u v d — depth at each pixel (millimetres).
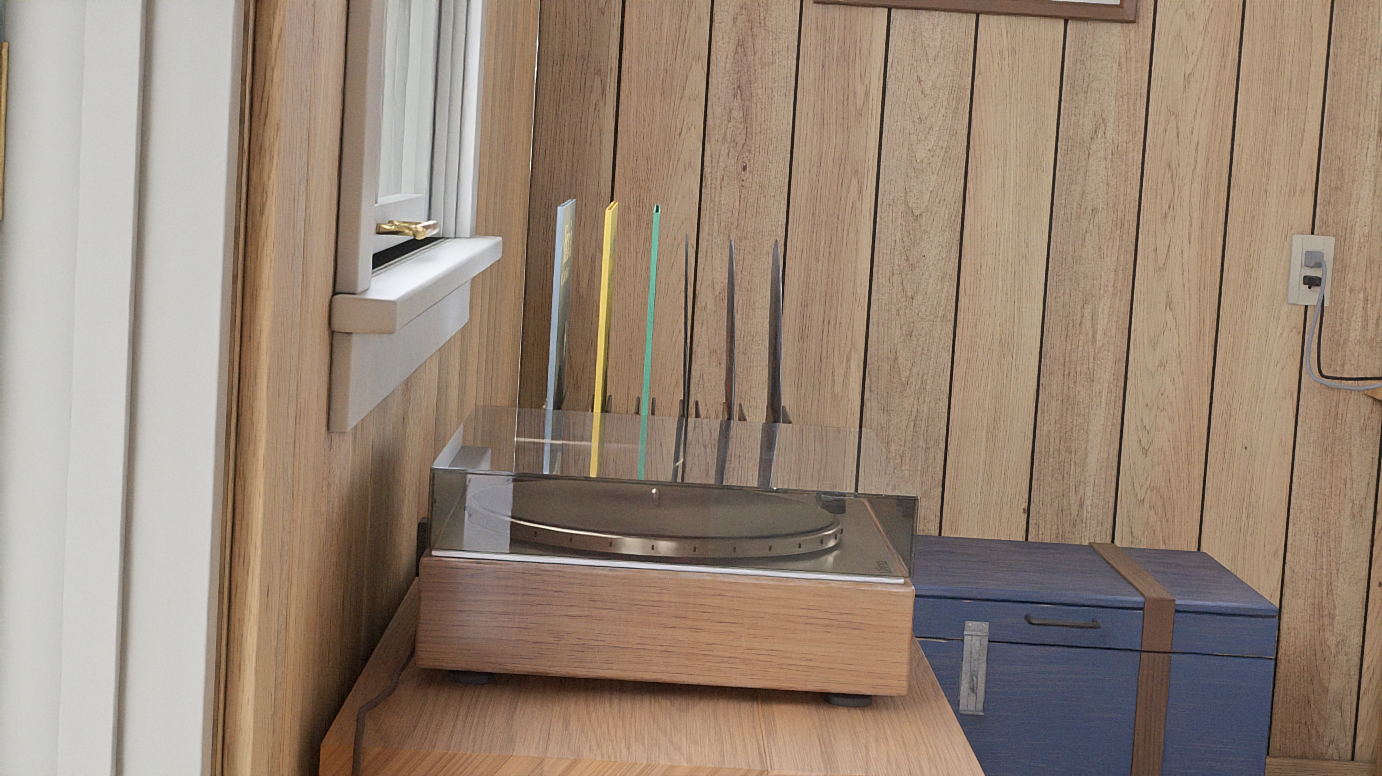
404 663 1817
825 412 4112
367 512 1974
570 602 1815
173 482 1284
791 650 1819
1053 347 4105
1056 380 4110
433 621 1815
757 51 4053
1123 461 4124
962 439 4118
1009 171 4075
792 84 4059
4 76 1259
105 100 1253
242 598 1330
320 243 1606
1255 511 4134
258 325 1315
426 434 2456
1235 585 3731
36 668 1293
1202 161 4076
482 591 1813
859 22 4050
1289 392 4115
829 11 4048
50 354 1277
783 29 4050
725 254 4085
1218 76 4063
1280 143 4075
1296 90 4066
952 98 4063
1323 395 4116
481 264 2436
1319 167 4080
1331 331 4106
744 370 4104
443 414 2644
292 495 1555
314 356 1610
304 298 1549
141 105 1262
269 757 1403
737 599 1815
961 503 4129
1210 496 4131
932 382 4109
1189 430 4120
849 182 4075
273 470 1353
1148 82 4064
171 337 1277
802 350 4102
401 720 1719
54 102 1264
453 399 2768
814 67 4057
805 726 1776
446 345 2629
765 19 4048
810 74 4058
